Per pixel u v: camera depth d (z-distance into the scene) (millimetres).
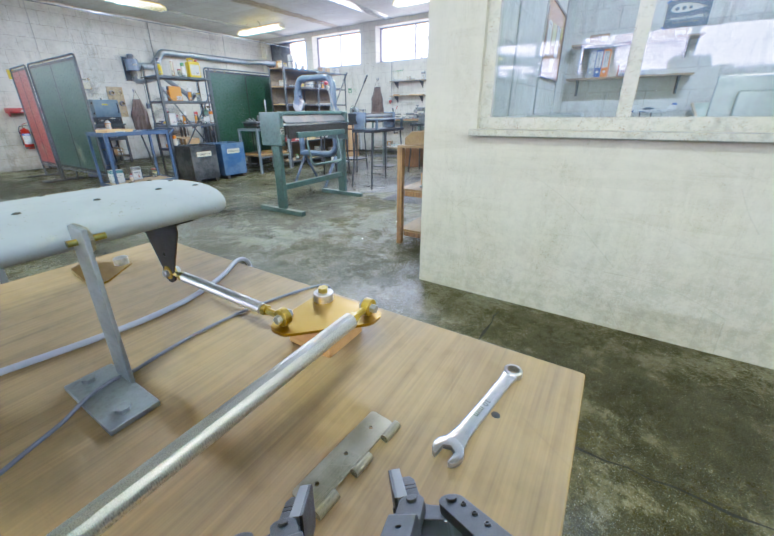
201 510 234
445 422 297
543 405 313
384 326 431
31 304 493
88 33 7815
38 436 290
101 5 7487
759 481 1064
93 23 7854
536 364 364
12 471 261
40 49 7234
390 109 9669
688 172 1468
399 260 2674
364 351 387
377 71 9532
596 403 1353
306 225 3531
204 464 265
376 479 252
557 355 1620
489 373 352
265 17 8580
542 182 1780
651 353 1624
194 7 7722
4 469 259
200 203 395
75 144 5442
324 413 308
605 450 1167
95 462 267
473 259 2115
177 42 9356
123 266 605
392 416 304
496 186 1909
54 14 7309
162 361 376
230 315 451
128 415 301
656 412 1310
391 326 431
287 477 254
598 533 940
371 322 350
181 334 421
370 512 231
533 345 1691
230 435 288
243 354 385
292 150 7215
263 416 306
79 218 314
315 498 238
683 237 1543
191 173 5620
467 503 161
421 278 2362
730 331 1555
